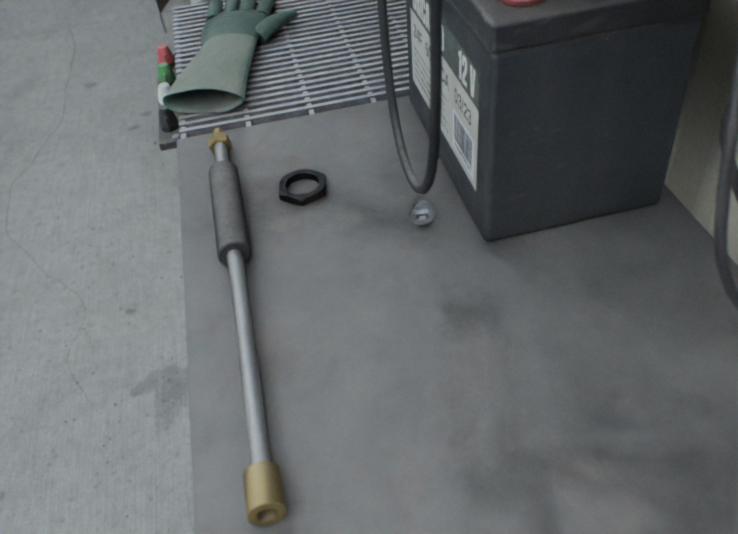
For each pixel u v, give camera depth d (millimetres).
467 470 479
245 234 643
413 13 727
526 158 590
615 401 510
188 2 3319
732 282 451
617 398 512
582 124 582
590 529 443
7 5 3481
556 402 513
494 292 597
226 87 832
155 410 1631
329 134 794
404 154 624
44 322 1865
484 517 454
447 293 600
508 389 524
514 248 634
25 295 1946
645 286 589
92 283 1961
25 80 2877
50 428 1617
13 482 1521
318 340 573
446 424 506
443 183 712
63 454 1564
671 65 565
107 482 1504
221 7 1015
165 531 1414
